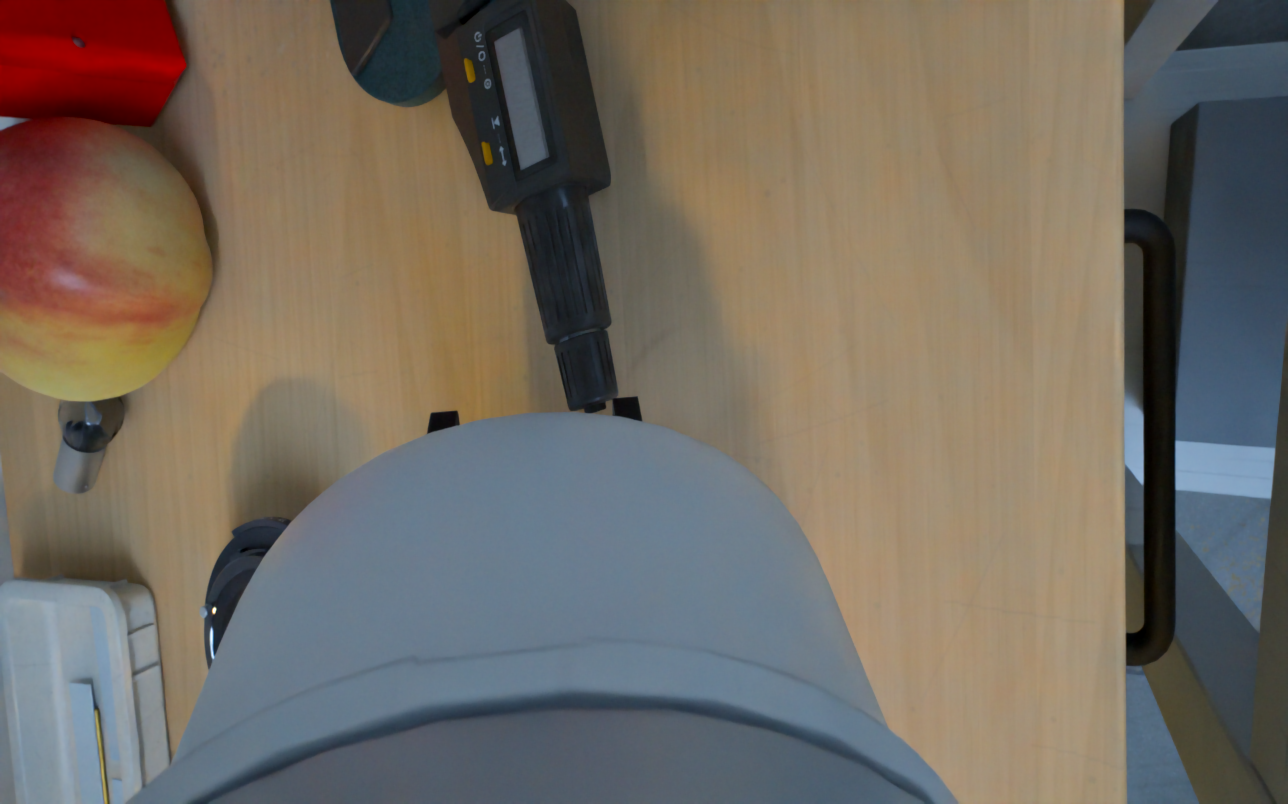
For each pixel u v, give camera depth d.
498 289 0.279
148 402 0.348
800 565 0.090
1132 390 0.790
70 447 0.342
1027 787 0.230
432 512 0.081
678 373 0.257
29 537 0.386
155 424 0.348
